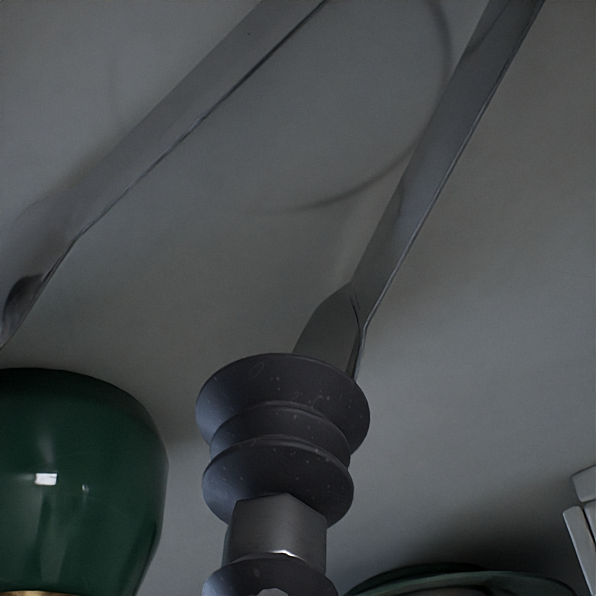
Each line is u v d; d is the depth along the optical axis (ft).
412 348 0.843
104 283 0.716
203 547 1.123
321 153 0.639
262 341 0.804
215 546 1.126
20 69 0.553
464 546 1.230
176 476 0.974
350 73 0.588
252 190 0.658
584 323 0.848
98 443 0.758
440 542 1.209
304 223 0.693
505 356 0.875
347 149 0.639
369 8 0.552
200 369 0.825
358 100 0.606
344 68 0.584
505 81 0.610
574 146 0.666
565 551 1.293
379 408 0.920
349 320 0.725
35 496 0.713
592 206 0.721
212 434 0.408
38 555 0.702
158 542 0.827
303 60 0.575
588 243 0.757
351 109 0.612
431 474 1.050
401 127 0.630
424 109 0.620
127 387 0.832
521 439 1.012
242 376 0.388
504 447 1.021
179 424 0.893
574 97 0.629
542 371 0.905
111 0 0.525
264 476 0.361
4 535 0.699
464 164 0.666
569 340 0.868
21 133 0.591
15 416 0.740
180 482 0.986
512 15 0.512
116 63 0.559
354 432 0.404
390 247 0.638
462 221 0.714
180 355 0.804
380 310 0.791
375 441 0.972
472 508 1.138
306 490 0.363
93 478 0.740
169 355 0.802
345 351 0.733
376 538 1.171
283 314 0.778
